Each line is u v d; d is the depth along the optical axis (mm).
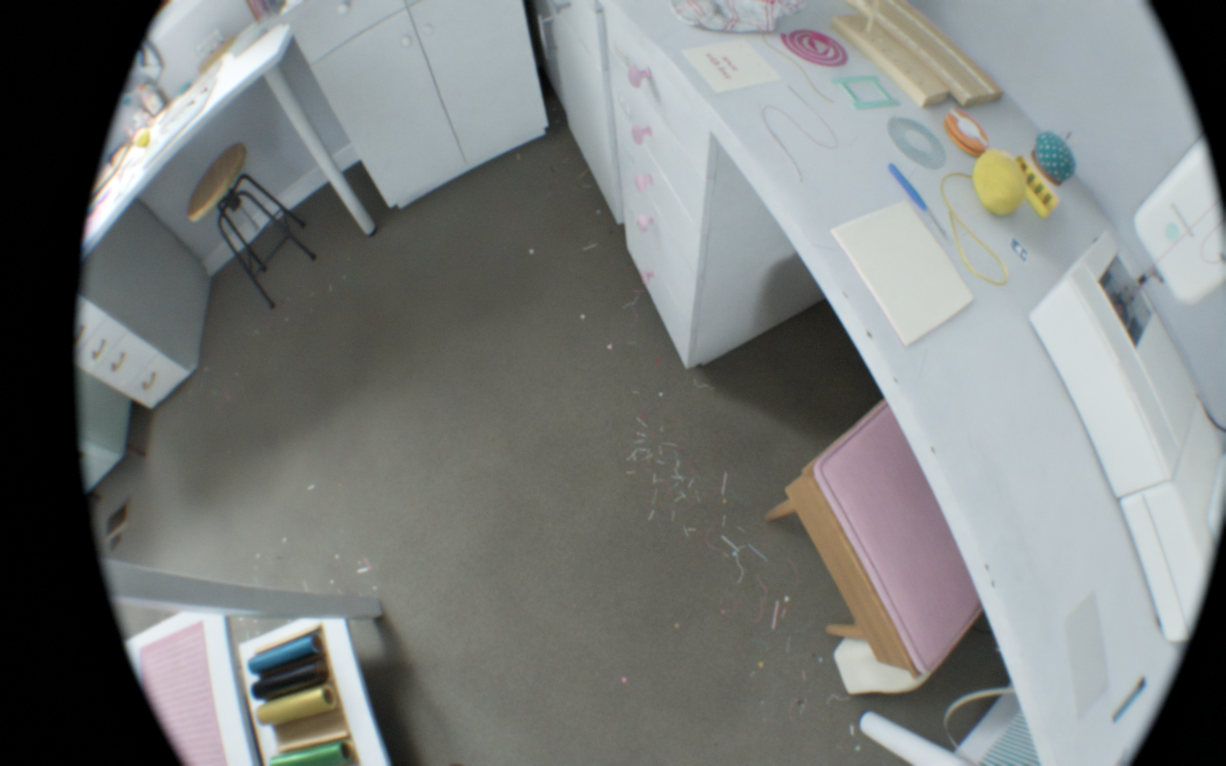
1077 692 201
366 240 1361
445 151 1285
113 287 727
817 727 797
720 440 1073
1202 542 164
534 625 906
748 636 893
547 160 1461
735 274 824
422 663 853
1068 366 297
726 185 599
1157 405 218
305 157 1378
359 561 942
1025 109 497
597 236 1318
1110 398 252
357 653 845
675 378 1137
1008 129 470
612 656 881
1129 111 315
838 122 441
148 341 893
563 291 1244
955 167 422
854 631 732
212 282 1355
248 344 1210
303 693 653
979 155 428
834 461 600
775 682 847
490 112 1267
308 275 1317
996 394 312
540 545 979
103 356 743
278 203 1243
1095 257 280
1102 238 292
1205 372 291
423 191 1419
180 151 924
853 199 392
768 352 1162
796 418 1090
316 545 949
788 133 429
